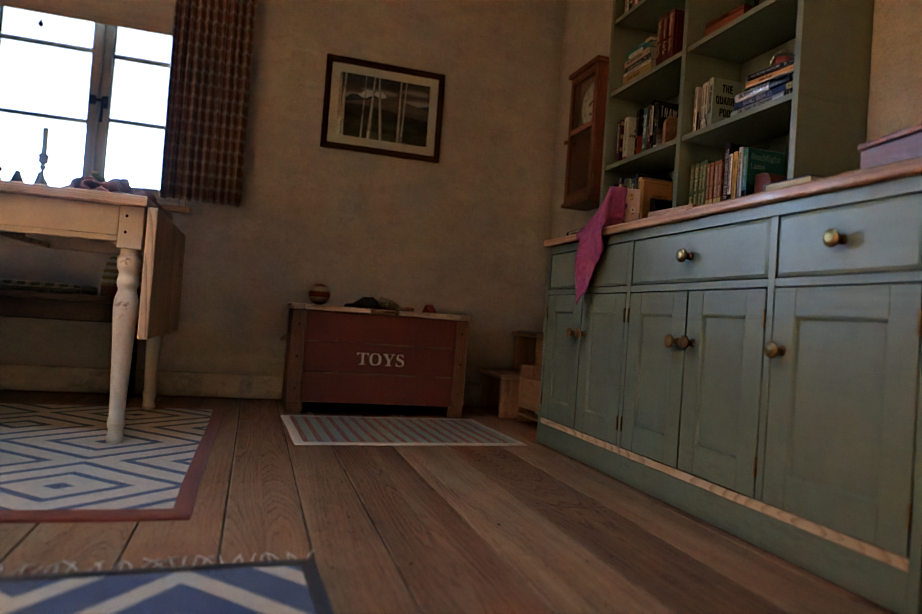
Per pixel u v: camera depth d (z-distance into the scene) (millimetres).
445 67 3600
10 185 1918
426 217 3567
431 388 3107
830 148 1785
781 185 1544
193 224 3234
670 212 1878
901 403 1190
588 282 2267
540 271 3759
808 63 1764
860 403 1279
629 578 1253
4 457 1785
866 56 1821
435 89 3572
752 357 1552
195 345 3234
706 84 2190
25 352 3026
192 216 3232
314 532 1382
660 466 1861
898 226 1222
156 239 2042
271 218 3338
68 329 3076
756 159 1989
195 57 3135
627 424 2037
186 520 1399
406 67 3539
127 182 2151
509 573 1234
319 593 1074
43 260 3048
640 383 2002
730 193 2044
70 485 1572
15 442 1965
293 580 1116
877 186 1271
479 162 3655
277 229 3346
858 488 1269
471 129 3643
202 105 3141
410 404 3078
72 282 3082
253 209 3313
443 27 3597
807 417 1397
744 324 1598
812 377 1393
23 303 2857
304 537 1347
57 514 1358
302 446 2238
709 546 1481
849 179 1309
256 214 3317
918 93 1687
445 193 3598
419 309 3556
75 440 2051
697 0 2262
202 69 3159
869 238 1278
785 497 1427
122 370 2051
